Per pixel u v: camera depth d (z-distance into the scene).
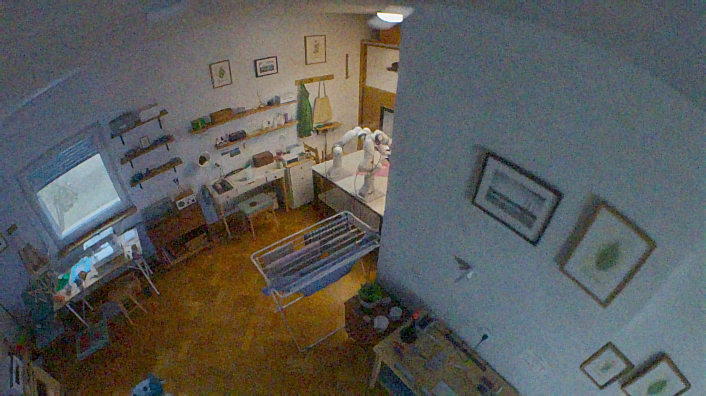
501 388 1.742
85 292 2.334
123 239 2.792
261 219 4.106
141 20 0.502
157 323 2.942
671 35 0.095
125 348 2.703
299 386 2.567
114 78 1.869
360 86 3.918
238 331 2.924
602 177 0.791
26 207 1.864
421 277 2.080
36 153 1.670
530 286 1.340
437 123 1.312
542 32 0.649
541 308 1.333
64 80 1.465
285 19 2.568
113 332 2.668
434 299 2.077
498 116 1.034
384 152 3.590
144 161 2.722
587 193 0.878
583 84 0.658
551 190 0.990
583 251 0.988
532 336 1.460
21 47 0.137
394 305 2.428
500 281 1.500
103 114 2.035
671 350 0.758
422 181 1.615
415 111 1.373
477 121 1.131
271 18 2.467
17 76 0.266
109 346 2.443
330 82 3.609
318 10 2.028
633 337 0.947
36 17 0.092
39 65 0.330
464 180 1.376
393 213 1.979
